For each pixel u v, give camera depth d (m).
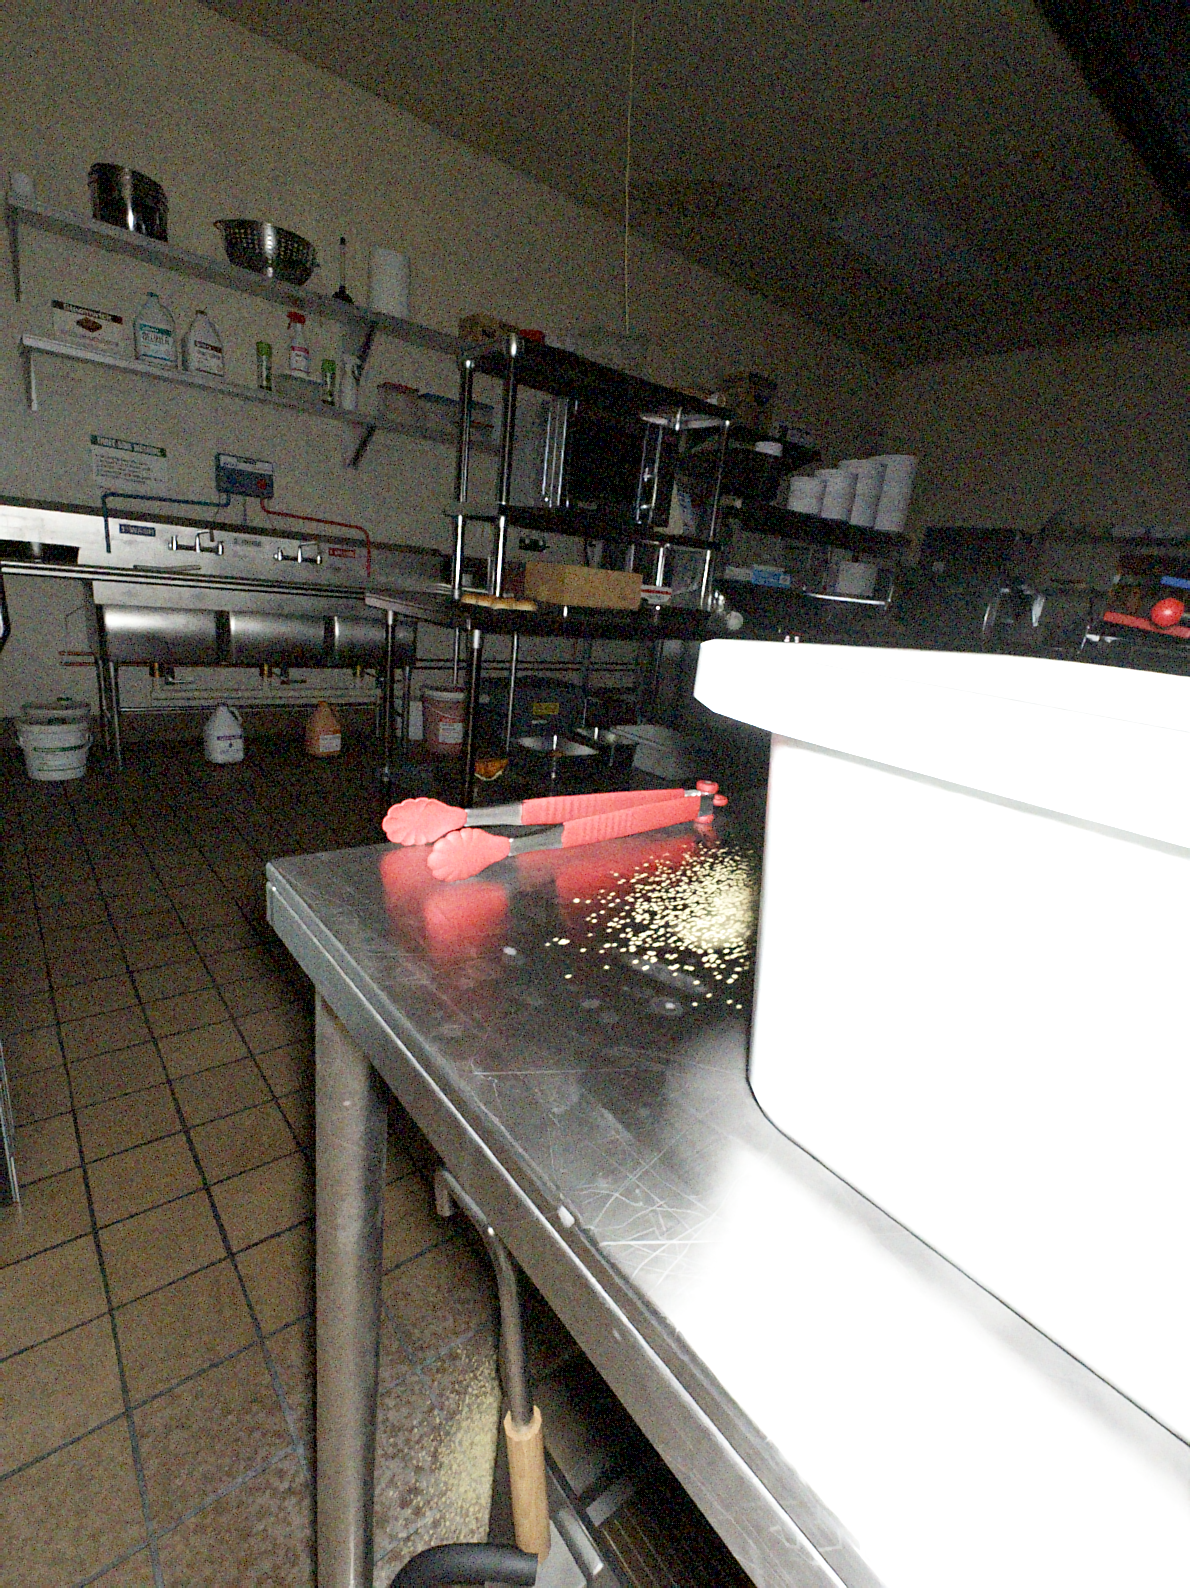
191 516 3.642
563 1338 1.070
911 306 5.374
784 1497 0.148
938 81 3.083
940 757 0.140
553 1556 0.551
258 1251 1.149
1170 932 0.136
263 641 3.489
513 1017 0.284
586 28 3.011
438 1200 0.566
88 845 2.513
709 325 5.294
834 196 4.039
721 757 3.455
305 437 3.859
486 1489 0.885
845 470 3.919
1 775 3.083
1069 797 0.124
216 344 3.328
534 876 0.418
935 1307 0.185
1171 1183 0.145
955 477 6.481
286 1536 0.823
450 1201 0.566
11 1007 1.648
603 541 4.878
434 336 3.805
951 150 3.528
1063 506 5.868
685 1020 0.295
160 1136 1.345
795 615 3.624
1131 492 5.517
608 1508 0.752
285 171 3.475
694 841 0.506
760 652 0.198
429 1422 0.947
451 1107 0.252
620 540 3.283
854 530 3.818
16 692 3.411
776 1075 0.225
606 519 2.877
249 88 3.304
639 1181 0.213
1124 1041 0.146
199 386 3.438
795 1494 0.145
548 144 3.857
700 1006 0.306
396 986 0.296
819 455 5.924
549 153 3.939
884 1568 0.133
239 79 3.273
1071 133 3.312
